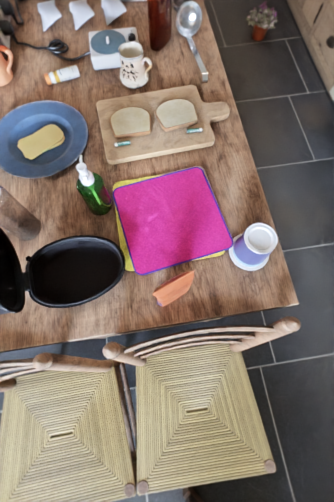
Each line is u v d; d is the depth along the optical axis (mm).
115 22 924
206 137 737
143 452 907
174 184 702
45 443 916
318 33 1979
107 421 936
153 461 897
